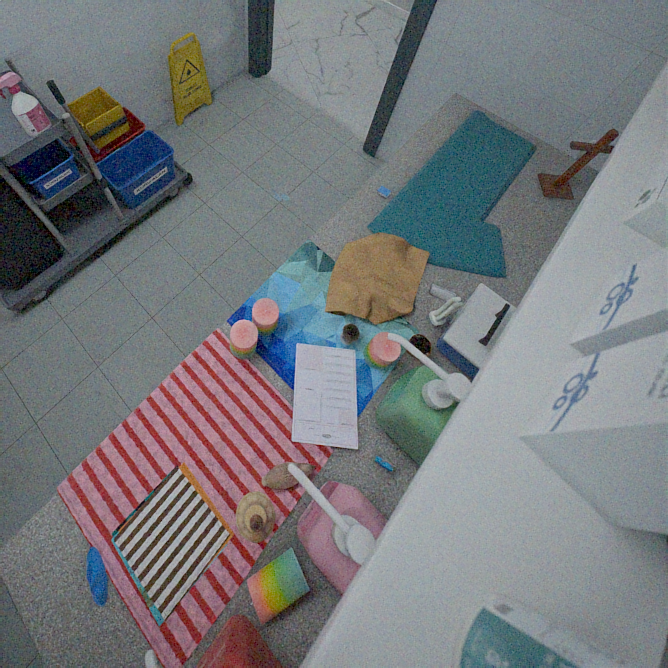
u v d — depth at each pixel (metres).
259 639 0.747
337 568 0.657
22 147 1.439
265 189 2.412
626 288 0.480
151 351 1.897
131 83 2.284
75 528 0.859
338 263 1.196
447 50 1.799
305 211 2.332
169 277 2.099
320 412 0.972
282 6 3.457
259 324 1.008
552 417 0.421
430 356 1.061
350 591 0.385
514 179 1.381
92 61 2.016
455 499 0.422
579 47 1.440
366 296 1.090
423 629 0.369
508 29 1.570
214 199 2.367
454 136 1.458
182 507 0.874
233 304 2.026
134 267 2.126
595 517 0.415
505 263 1.211
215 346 1.061
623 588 0.386
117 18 1.976
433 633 0.368
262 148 2.586
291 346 1.068
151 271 2.116
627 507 0.376
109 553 0.835
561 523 0.412
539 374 0.490
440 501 0.420
